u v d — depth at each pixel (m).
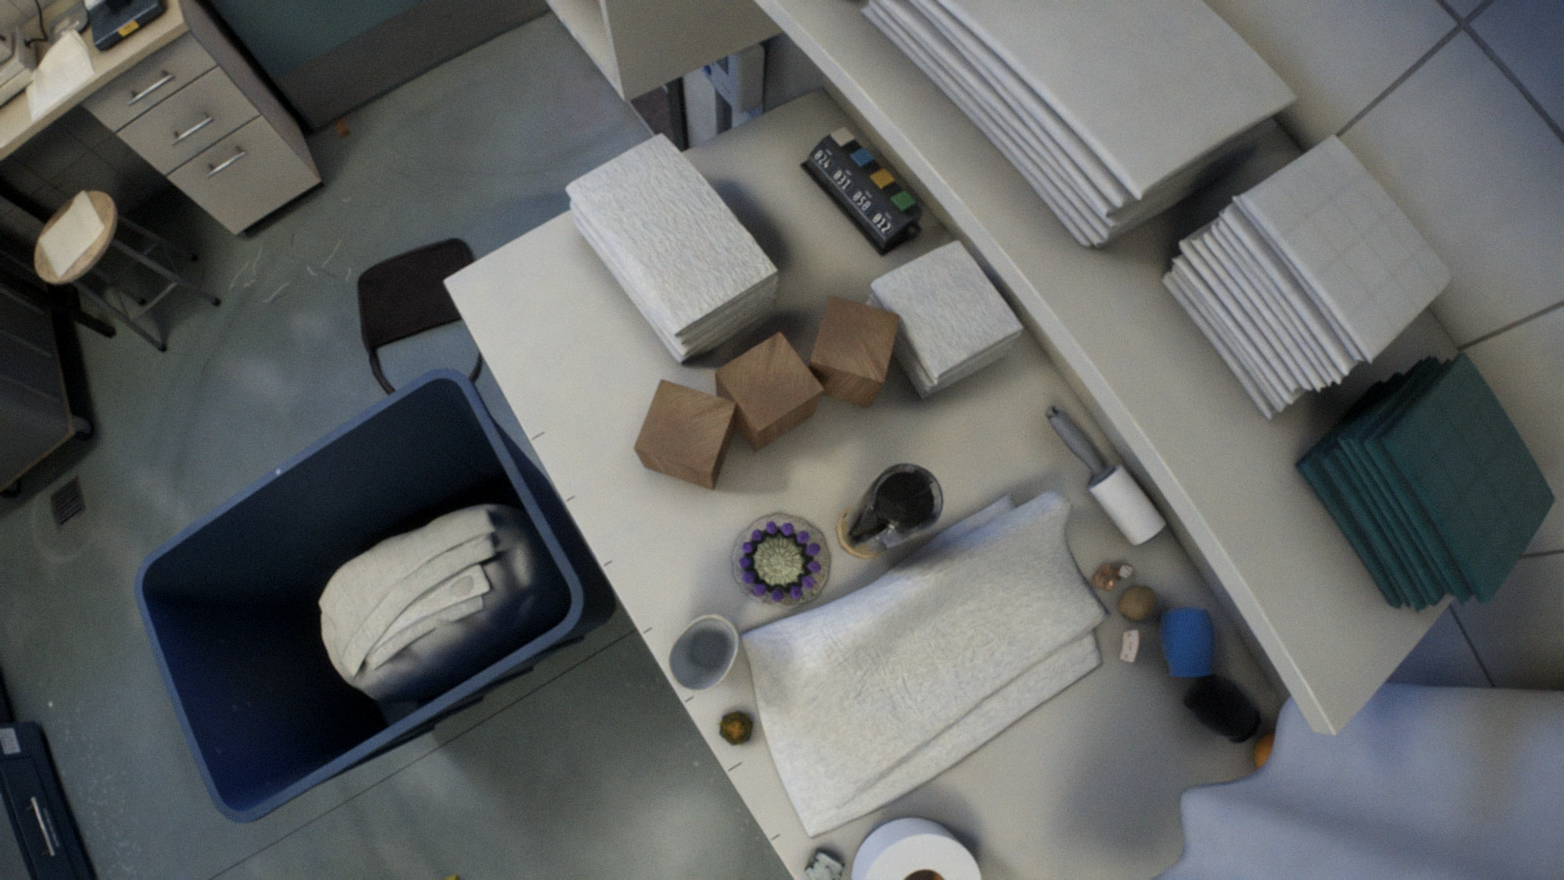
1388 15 0.328
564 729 1.606
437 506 1.469
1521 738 0.367
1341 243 0.309
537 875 1.518
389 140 2.038
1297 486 0.373
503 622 1.285
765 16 0.822
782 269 0.906
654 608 0.798
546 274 0.906
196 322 1.883
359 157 2.023
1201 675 0.716
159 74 1.325
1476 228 0.348
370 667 1.190
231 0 1.500
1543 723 0.355
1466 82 0.308
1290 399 0.356
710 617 0.689
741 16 0.800
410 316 1.844
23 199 1.635
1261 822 0.517
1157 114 0.359
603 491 0.832
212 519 1.004
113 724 1.582
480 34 2.092
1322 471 0.360
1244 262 0.341
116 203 1.926
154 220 1.985
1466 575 0.291
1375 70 0.357
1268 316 0.343
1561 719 0.343
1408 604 0.334
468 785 1.569
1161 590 0.800
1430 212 0.373
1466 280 0.372
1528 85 0.275
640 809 1.560
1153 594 0.755
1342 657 0.347
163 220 1.984
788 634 0.759
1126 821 0.731
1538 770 0.347
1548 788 0.336
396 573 1.201
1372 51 0.351
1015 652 0.767
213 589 1.144
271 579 1.289
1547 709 0.359
